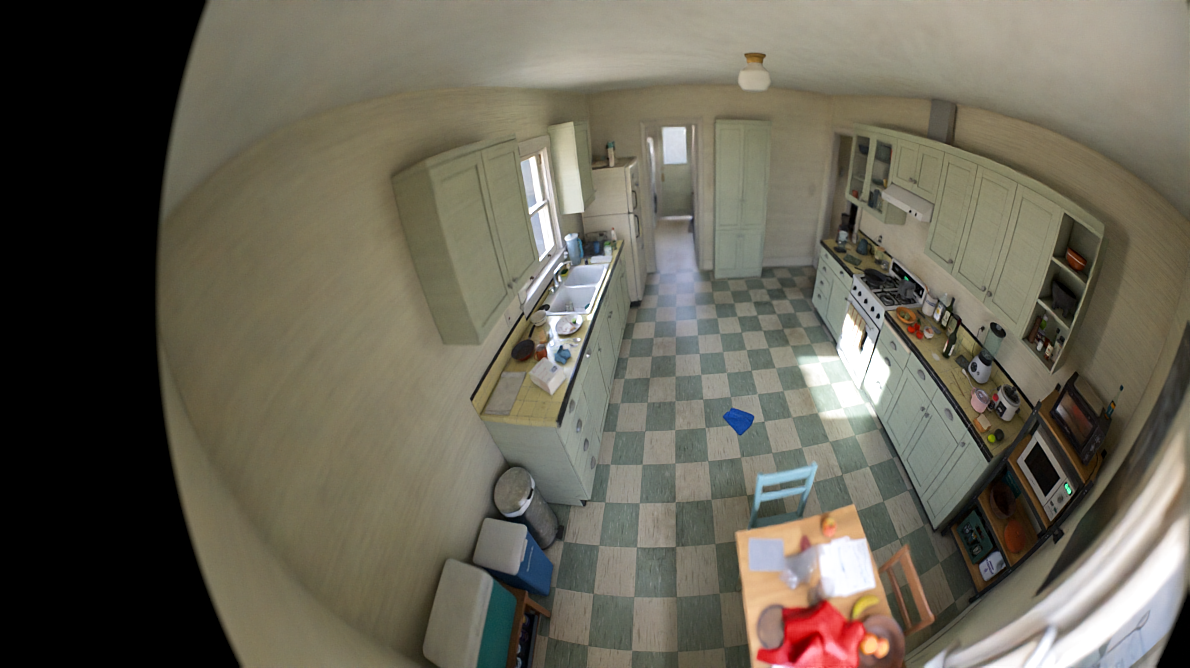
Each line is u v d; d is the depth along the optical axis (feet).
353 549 1.261
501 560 3.669
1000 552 2.895
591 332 7.218
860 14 2.386
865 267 9.657
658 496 6.715
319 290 1.448
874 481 6.504
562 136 8.422
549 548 5.404
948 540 4.656
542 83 6.628
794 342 11.308
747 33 3.934
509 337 6.199
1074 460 1.689
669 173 22.139
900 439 6.662
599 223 11.559
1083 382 1.994
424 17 1.273
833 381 9.548
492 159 4.324
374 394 2.303
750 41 4.426
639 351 11.093
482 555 3.628
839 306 10.453
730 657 3.899
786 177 14.385
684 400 9.215
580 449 5.988
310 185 1.182
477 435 4.664
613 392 9.452
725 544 5.762
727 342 11.448
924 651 2.658
